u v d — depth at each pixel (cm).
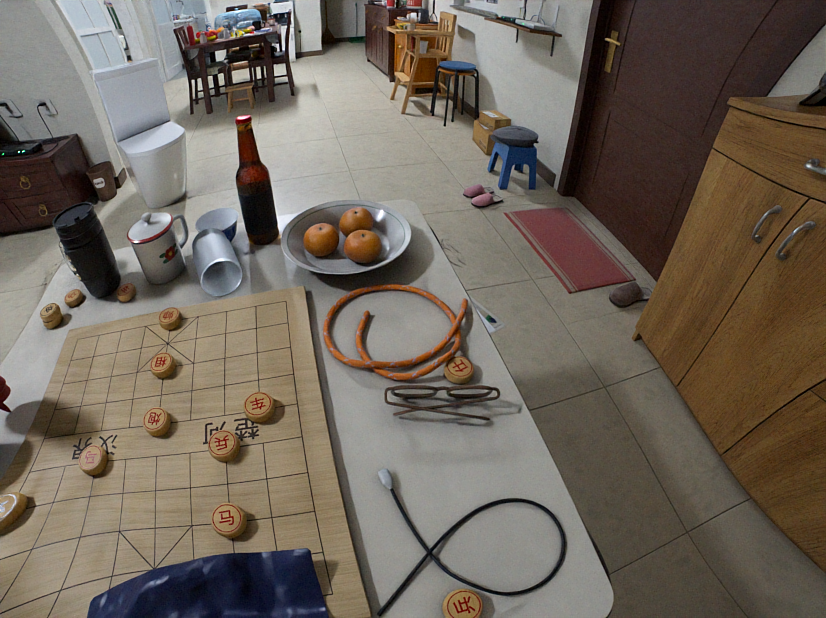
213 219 73.8
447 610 32.4
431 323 61.1
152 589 28.8
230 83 388.5
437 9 347.2
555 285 179.1
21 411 45.9
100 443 42.6
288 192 233.0
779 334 87.1
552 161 241.1
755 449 96.6
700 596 86.3
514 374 144.4
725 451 107.5
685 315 122.8
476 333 59.9
